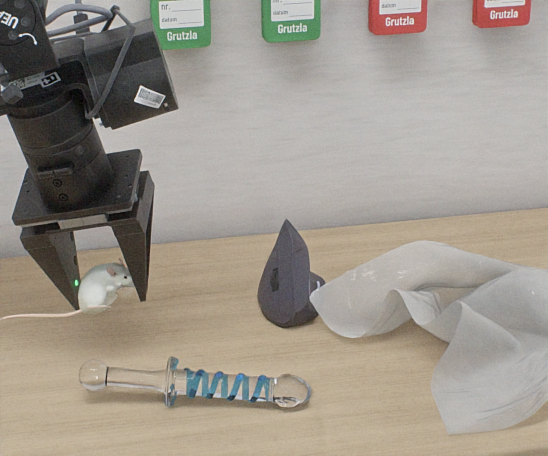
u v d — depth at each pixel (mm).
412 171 1433
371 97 1390
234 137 1378
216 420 1088
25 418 1094
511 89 1417
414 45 1377
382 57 1375
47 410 1105
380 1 1312
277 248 1246
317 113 1386
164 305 1273
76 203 1083
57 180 1068
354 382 1139
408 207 1449
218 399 1117
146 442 1060
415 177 1436
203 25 1287
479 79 1406
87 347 1200
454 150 1433
